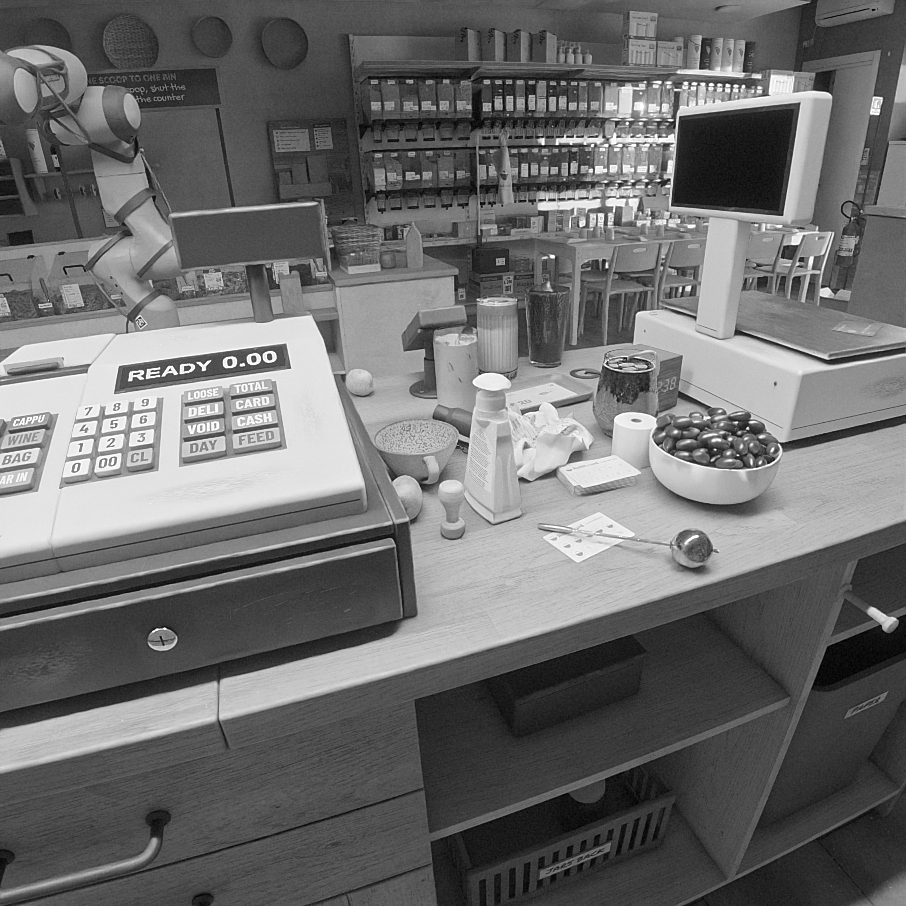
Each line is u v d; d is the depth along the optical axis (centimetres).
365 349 279.8
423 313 91.2
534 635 49.1
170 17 423.6
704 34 559.0
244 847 50.9
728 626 89.3
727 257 80.2
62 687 41.8
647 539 57.6
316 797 50.9
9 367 55.2
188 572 42.6
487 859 104.5
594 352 120.9
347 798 52.3
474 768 71.3
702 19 546.2
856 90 545.6
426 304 280.2
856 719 95.7
